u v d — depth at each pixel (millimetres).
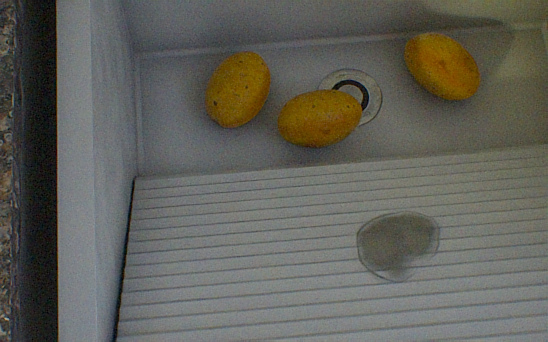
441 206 930
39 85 918
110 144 872
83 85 789
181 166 1089
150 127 1108
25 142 834
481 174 987
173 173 1086
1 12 745
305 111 1044
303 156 1094
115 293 822
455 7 1115
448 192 962
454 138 1103
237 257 868
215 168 1088
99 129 812
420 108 1118
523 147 1038
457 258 851
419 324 770
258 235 903
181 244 898
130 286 840
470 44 1151
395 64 1141
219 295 822
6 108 713
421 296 797
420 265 847
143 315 802
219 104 1060
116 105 940
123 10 1061
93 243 736
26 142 838
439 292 807
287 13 1095
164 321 787
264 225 921
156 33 1109
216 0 1060
